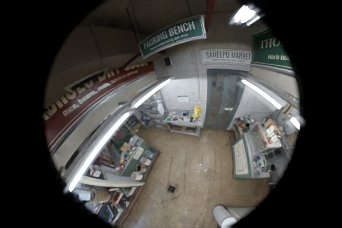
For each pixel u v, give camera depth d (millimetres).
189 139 2229
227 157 1248
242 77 630
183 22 236
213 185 821
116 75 710
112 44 275
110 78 635
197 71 1224
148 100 2273
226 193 515
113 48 301
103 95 587
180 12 350
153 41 420
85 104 374
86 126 393
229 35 442
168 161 1752
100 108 581
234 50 574
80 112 319
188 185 1025
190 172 1319
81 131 325
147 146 1900
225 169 1016
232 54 645
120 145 2127
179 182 1147
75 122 259
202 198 641
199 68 1171
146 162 1467
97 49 189
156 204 660
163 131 2848
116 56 371
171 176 1334
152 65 1415
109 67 488
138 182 1048
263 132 428
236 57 638
